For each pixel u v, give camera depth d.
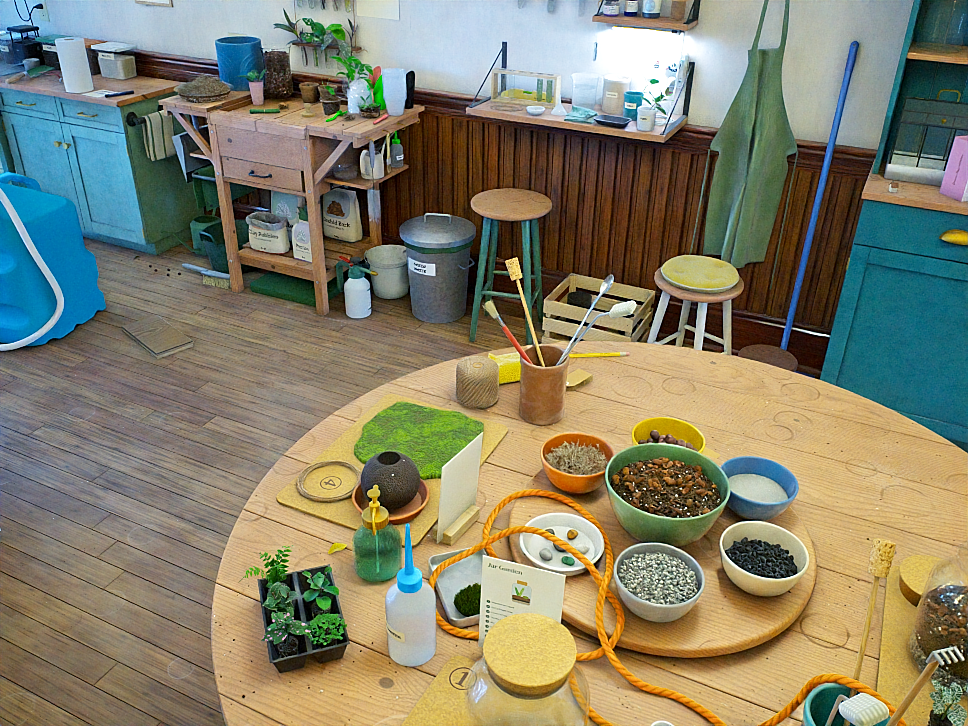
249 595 1.216
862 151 3.088
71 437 3.068
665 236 3.588
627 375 1.751
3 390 3.330
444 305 3.816
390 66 3.820
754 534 1.228
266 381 3.416
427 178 3.980
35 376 3.419
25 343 3.574
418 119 3.861
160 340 3.633
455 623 1.161
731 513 1.333
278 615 1.063
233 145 3.700
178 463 2.950
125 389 3.348
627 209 3.607
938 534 1.350
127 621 2.341
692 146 3.359
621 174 3.551
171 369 3.483
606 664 1.122
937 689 1.012
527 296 3.567
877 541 0.930
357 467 1.463
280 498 1.389
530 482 1.391
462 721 1.037
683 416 1.626
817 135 3.161
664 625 1.136
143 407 3.242
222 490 2.833
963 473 1.488
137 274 4.257
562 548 1.240
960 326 2.832
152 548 2.588
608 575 1.183
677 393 1.696
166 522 2.689
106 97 4.039
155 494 2.805
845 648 1.154
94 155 4.255
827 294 3.391
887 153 3.038
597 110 3.390
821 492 1.436
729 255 3.351
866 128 3.077
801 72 3.090
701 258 3.305
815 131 3.157
